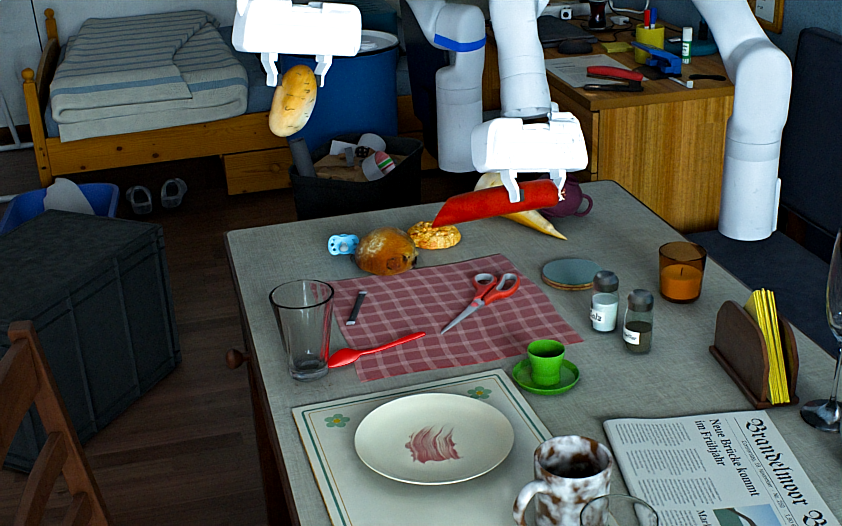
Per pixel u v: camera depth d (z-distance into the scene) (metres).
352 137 3.181
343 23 1.506
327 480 1.202
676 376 1.382
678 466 1.189
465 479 1.160
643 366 1.410
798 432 1.251
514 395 1.351
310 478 1.213
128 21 4.714
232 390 2.812
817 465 1.189
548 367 1.358
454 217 1.615
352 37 1.519
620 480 1.184
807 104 2.457
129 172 4.458
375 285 1.668
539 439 1.259
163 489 2.420
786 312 2.187
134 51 4.150
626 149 2.630
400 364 1.441
